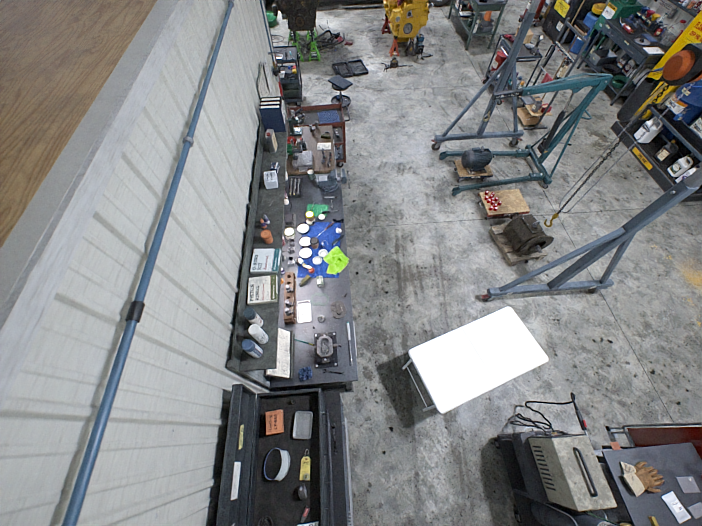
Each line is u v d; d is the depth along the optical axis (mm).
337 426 2148
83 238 798
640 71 5704
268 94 3299
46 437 665
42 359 669
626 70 5949
